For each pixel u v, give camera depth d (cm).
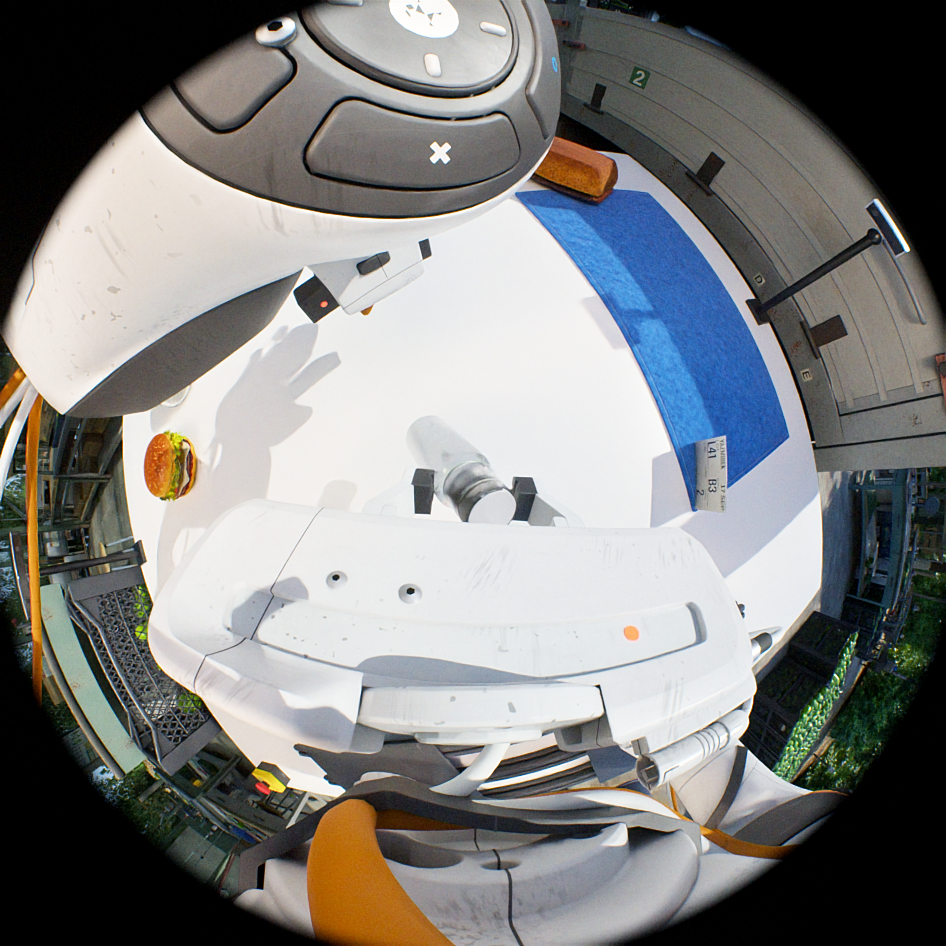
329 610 5.8
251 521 7.4
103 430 103.3
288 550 6.8
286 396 32.1
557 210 31.9
